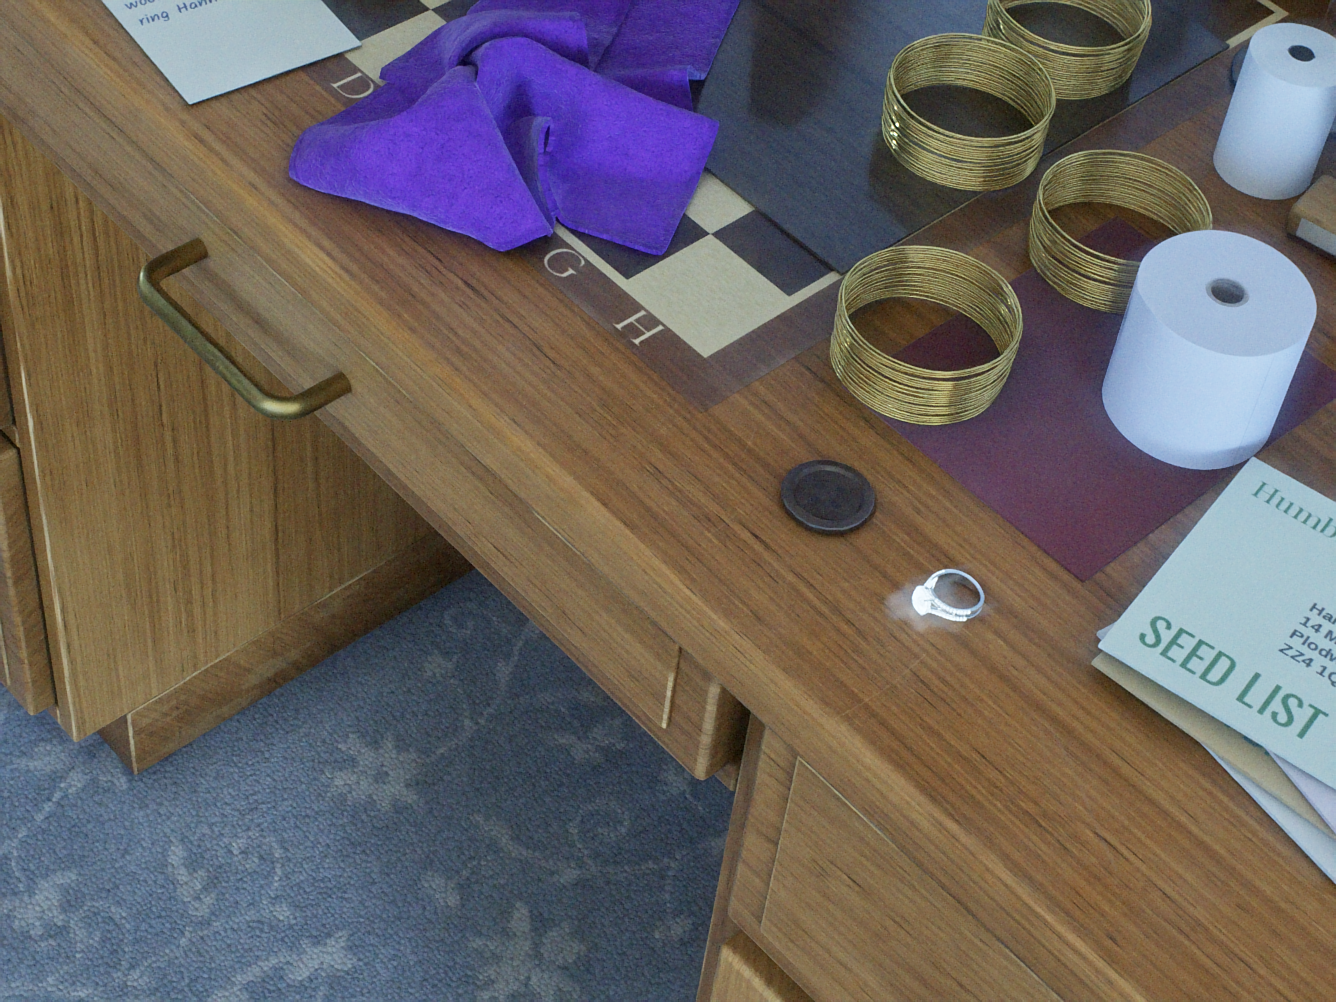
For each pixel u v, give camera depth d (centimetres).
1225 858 77.1
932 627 82.4
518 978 156.9
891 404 88.5
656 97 98.1
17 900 157.3
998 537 85.5
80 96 104.9
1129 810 78.1
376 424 97.6
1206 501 87.7
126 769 164.9
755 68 101.9
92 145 106.3
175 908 158.0
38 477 138.9
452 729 169.7
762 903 91.9
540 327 90.5
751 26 103.8
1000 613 83.1
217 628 160.7
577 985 156.9
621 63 100.8
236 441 149.9
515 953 158.1
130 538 148.3
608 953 158.7
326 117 97.5
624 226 94.3
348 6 102.4
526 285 91.9
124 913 157.4
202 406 145.4
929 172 97.6
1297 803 78.1
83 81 100.3
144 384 140.5
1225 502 85.9
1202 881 76.5
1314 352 93.6
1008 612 83.2
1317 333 94.3
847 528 84.7
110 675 155.4
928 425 88.8
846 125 99.9
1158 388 86.8
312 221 93.2
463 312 90.6
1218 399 85.9
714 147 98.2
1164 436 87.9
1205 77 104.7
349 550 166.2
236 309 102.8
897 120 97.4
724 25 103.3
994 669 81.5
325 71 99.4
